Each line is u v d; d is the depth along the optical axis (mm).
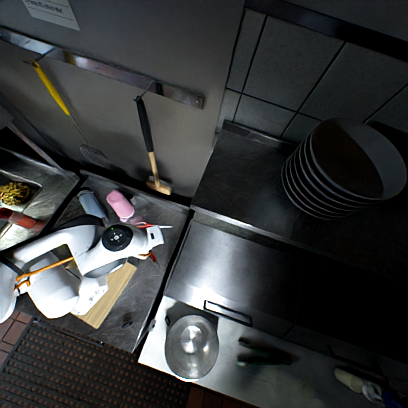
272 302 829
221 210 469
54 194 1079
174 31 401
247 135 567
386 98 389
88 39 477
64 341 1534
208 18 364
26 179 1090
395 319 866
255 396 830
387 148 384
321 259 1055
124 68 514
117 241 437
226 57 413
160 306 921
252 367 870
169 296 854
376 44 323
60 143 1060
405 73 346
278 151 570
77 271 734
